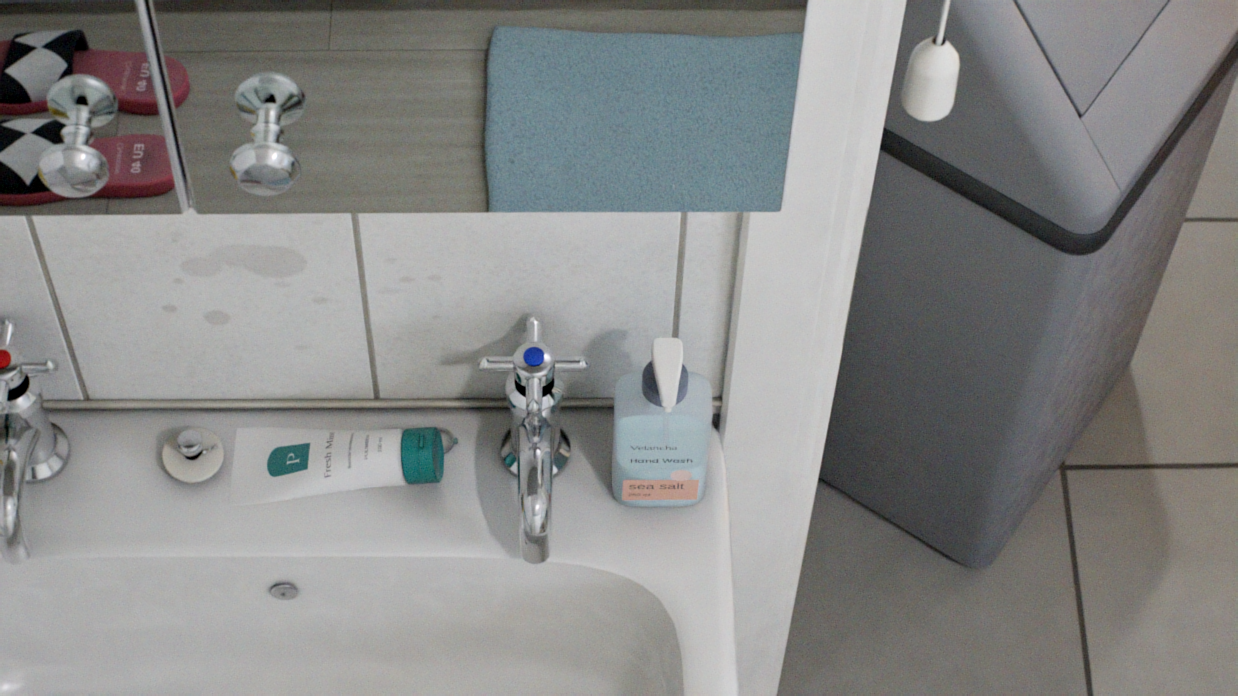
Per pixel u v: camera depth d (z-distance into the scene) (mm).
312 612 1632
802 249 1470
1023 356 2156
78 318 1540
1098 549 2534
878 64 1332
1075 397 2387
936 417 2323
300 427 1623
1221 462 2593
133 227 1454
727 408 1631
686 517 1593
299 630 1648
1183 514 2558
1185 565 2525
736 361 1579
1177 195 2270
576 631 1639
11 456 1520
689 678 1532
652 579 1569
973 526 2431
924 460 2396
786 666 2456
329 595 1616
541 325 1535
